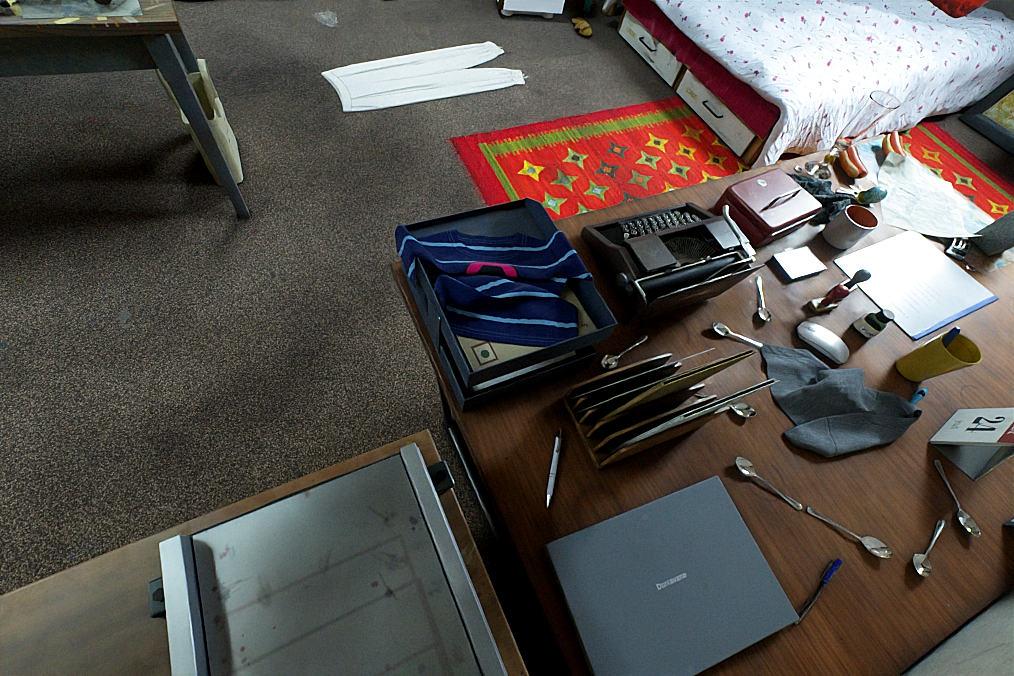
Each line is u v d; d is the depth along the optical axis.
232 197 1.750
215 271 1.713
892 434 0.868
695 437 0.829
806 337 0.961
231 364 1.542
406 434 1.506
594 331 0.725
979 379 0.987
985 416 0.879
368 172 2.077
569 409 0.812
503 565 1.349
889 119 2.544
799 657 0.675
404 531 0.567
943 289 1.109
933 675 0.674
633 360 0.893
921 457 0.872
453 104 2.410
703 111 2.609
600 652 0.624
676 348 0.921
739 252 0.911
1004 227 1.155
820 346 0.949
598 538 0.698
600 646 0.627
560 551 0.681
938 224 1.235
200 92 1.865
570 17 3.046
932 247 1.182
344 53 2.504
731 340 0.950
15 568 1.201
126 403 1.434
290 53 2.438
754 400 0.885
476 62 2.610
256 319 1.638
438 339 0.776
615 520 0.714
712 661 0.637
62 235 1.701
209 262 1.729
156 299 1.624
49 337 1.506
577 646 0.643
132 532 1.267
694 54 2.536
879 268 1.118
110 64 1.278
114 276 1.647
